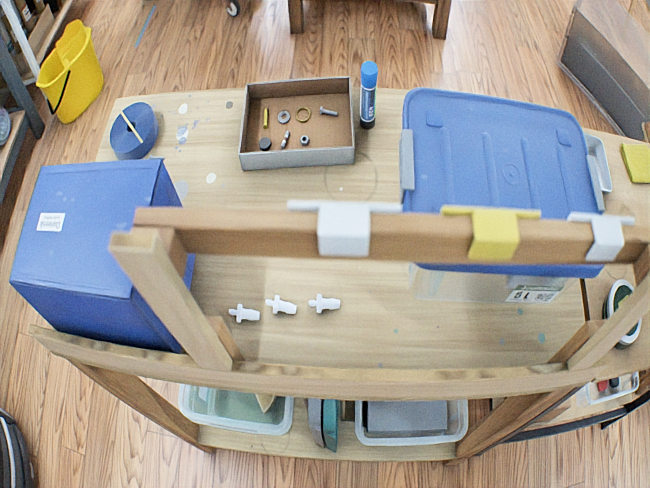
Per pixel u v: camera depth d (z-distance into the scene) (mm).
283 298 556
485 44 1906
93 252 422
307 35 1963
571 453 1125
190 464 1208
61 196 458
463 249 298
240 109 697
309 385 472
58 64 1806
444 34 1893
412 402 1008
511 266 414
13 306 1448
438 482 1152
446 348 516
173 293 309
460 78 1809
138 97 731
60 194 460
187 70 1920
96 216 442
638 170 651
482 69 1832
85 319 461
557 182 454
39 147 1817
